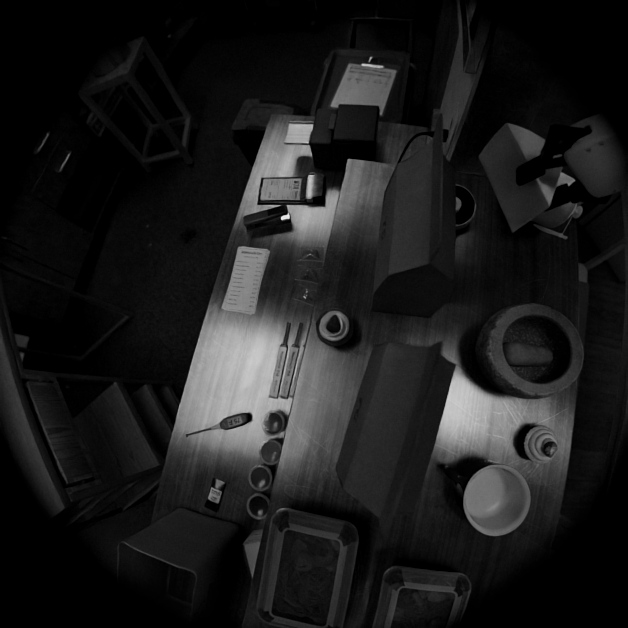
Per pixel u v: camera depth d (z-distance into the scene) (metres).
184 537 0.632
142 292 1.945
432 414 0.364
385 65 1.184
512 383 0.475
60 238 1.704
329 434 0.586
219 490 0.774
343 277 0.666
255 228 0.963
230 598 0.702
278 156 1.037
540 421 0.544
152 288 1.943
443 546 0.509
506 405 0.560
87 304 1.979
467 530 0.511
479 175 0.698
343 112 0.883
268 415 0.794
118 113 2.254
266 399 0.830
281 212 0.911
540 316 0.499
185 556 0.561
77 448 0.879
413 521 0.528
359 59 1.214
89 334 1.917
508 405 0.560
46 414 0.850
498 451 0.541
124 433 1.238
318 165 0.983
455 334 0.607
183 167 2.178
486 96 0.497
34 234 1.525
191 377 0.871
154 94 2.199
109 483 0.902
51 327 1.973
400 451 0.326
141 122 2.176
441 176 0.350
